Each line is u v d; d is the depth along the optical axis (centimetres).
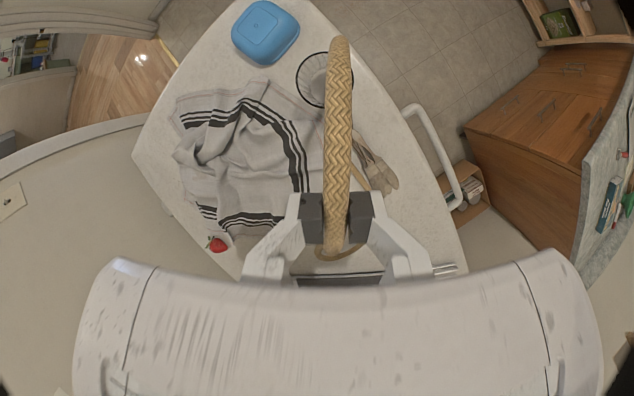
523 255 58.8
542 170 38.3
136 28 79.1
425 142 106.2
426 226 35.8
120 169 45.5
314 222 7.8
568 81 30.5
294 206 8.2
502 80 77.8
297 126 30.4
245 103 29.9
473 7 63.1
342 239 9.4
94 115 136.1
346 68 7.2
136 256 39.3
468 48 76.9
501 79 77.8
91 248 29.0
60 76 92.9
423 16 76.0
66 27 29.7
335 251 10.3
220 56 29.2
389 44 88.0
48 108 100.8
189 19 93.4
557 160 29.0
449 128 99.7
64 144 28.3
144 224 46.0
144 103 123.1
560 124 31.4
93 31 50.0
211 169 34.8
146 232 45.4
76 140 32.4
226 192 35.6
